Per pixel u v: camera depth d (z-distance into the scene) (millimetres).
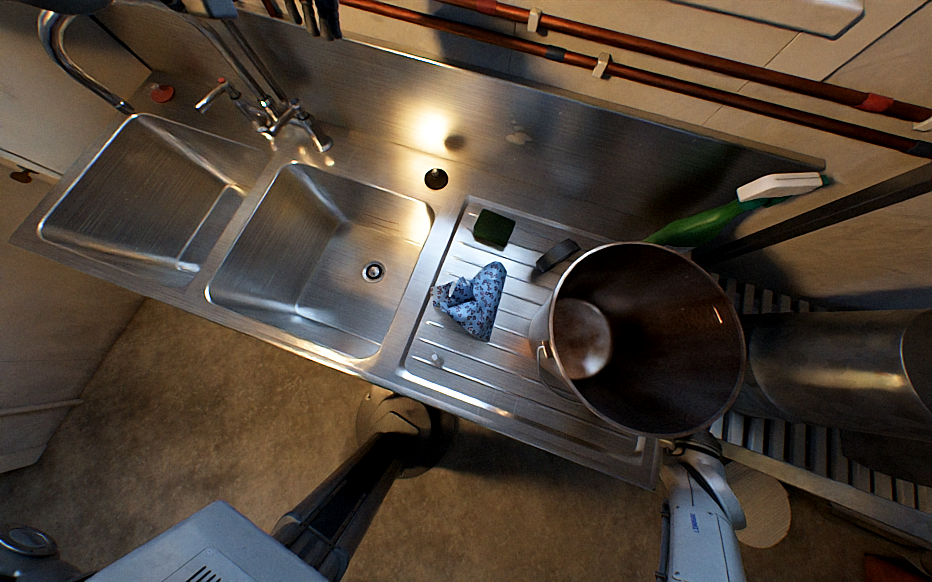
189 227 926
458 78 467
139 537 1219
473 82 464
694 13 304
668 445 341
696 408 321
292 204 746
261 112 639
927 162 369
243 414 1352
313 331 685
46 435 1304
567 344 560
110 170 713
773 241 526
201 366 1410
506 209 652
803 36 293
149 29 611
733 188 485
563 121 476
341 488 752
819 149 399
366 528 694
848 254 561
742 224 582
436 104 535
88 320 1312
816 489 345
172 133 779
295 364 1415
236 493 1264
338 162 681
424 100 536
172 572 272
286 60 560
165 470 1287
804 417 505
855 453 615
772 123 388
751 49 316
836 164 410
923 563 970
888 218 461
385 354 560
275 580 313
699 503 307
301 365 1413
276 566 327
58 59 422
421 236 867
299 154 687
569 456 512
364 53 483
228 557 309
